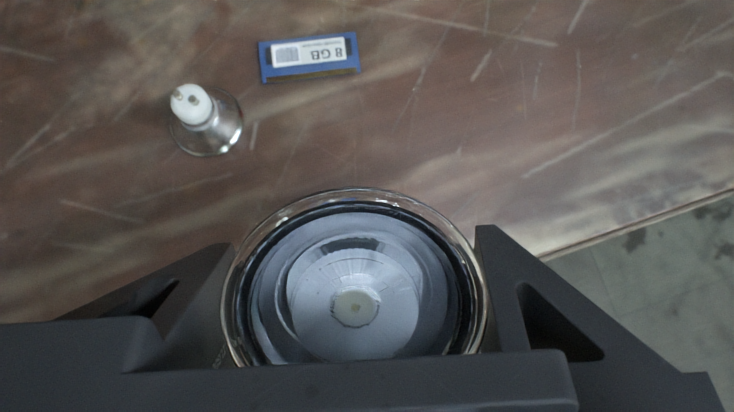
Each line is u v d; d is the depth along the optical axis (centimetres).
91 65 41.6
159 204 40.1
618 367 10.0
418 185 40.4
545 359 7.5
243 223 40.0
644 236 115.3
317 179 40.4
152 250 39.7
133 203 40.2
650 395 9.6
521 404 7.1
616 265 114.4
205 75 41.5
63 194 40.2
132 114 41.1
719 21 42.3
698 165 40.7
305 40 41.7
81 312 10.2
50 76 41.5
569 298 11.1
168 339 9.2
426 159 40.7
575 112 41.2
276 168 40.6
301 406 7.3
